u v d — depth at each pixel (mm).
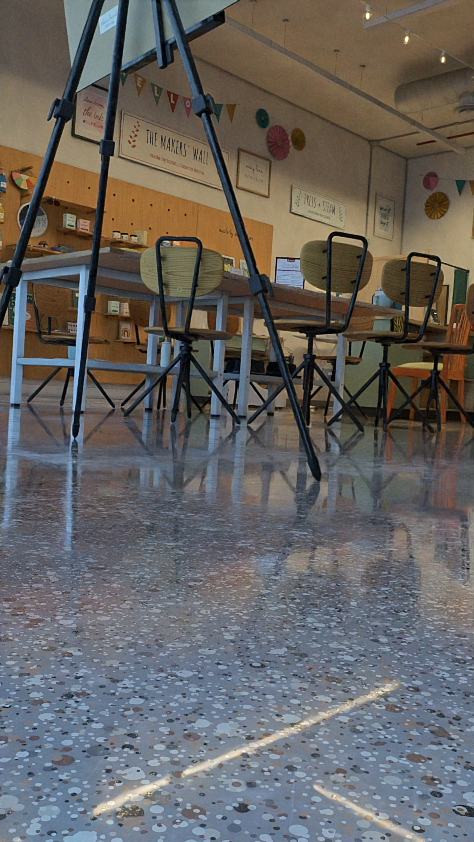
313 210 9605
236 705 390
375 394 6851
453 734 371
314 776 321
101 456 1653
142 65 1816
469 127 9630
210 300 4808
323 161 9712
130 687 404
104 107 7303
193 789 305
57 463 1461
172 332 3483
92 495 1079
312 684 424
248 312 4557
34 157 6763
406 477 1614
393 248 10964
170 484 1255
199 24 1616
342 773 325
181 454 1827
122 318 7570
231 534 853
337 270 3418
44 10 6791
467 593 651
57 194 6954
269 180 8992
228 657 459
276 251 9195
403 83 8422
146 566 677
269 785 312
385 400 3845
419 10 6158
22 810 282
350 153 10100
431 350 4494
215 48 7850
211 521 928
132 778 310
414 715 391
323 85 8620
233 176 8600
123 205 7485
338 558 761
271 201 9073
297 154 9348
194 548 766
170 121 7901
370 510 1103
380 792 311
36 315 4811
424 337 3898
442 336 7657
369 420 5721
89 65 1944
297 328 3606
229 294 4560
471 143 10217
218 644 482
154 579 633
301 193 9420
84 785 302
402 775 327
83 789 299
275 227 9154
